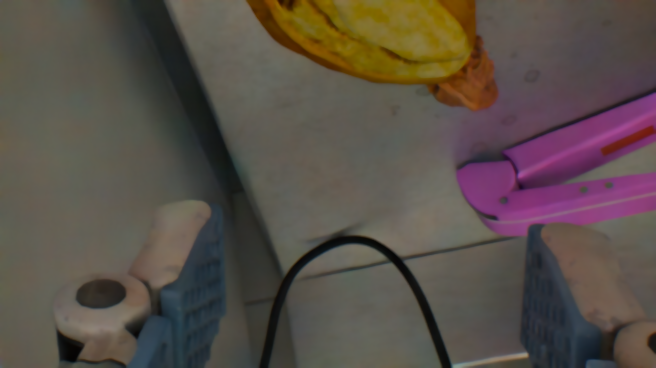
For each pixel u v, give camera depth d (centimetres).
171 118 49.4
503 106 47.1
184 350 14.1
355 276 57.7
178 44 58.2
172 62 54.3
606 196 44.6
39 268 24.9
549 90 46.3
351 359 53.9
